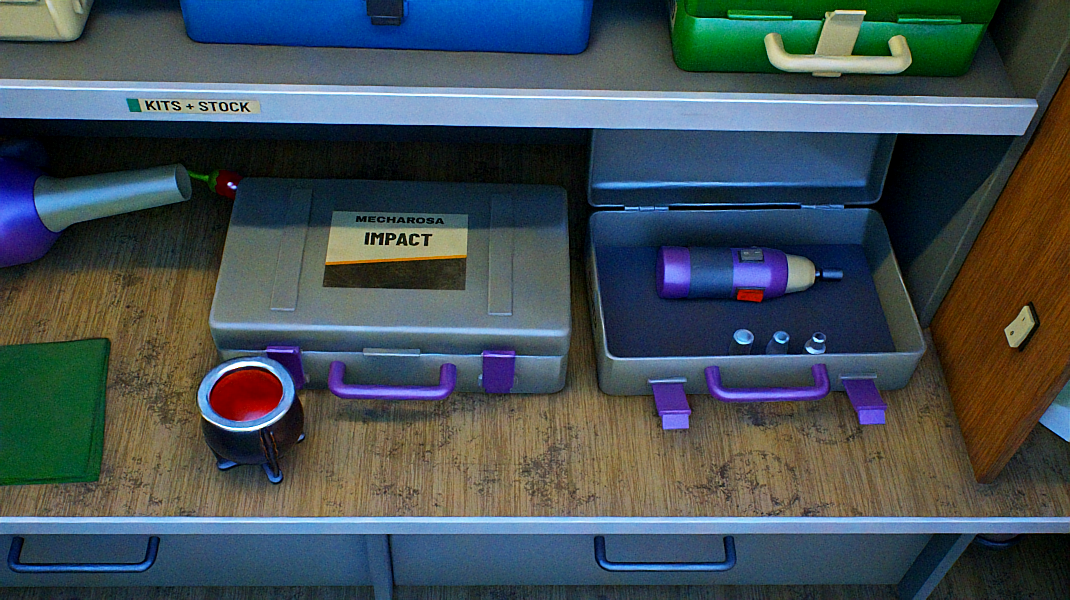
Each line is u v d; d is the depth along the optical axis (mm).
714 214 1352
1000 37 1130
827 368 1240
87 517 1143
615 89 1071
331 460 1197
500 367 1202
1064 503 1204
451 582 1389
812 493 1198
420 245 1235
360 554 1323
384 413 1236
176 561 1326
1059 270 1047
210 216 1403
